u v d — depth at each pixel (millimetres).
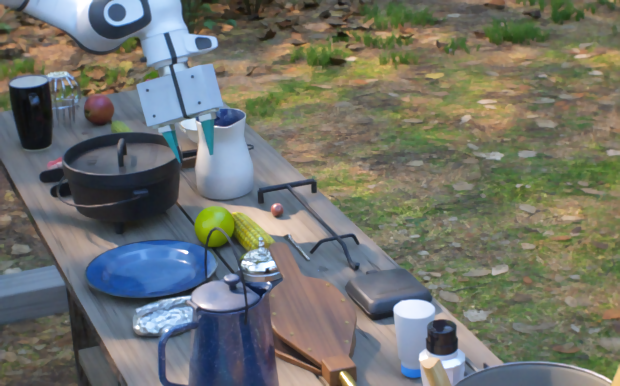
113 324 2457
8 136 3319
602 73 5955
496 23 6562
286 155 5292
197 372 2138
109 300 2539
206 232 2678
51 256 2740
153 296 2498
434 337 2111
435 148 5285
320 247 2696
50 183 3047
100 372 3234
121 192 2721
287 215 2837
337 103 5775
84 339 3406
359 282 2478
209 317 2097
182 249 2674
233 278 2122
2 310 4173
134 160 2805
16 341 4092
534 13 6680
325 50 6344
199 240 2702
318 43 6518
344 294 2517
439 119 5554
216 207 2698
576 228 4596
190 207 2896
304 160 5236
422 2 7049
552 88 5819
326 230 2764
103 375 3221
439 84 5927
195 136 3167
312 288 2382
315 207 2866
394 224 4691
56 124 3377
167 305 2414
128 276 2616
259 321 2123
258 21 6785
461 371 2134
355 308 2468
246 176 2918
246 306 2080
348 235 2663
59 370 3928
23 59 6345
